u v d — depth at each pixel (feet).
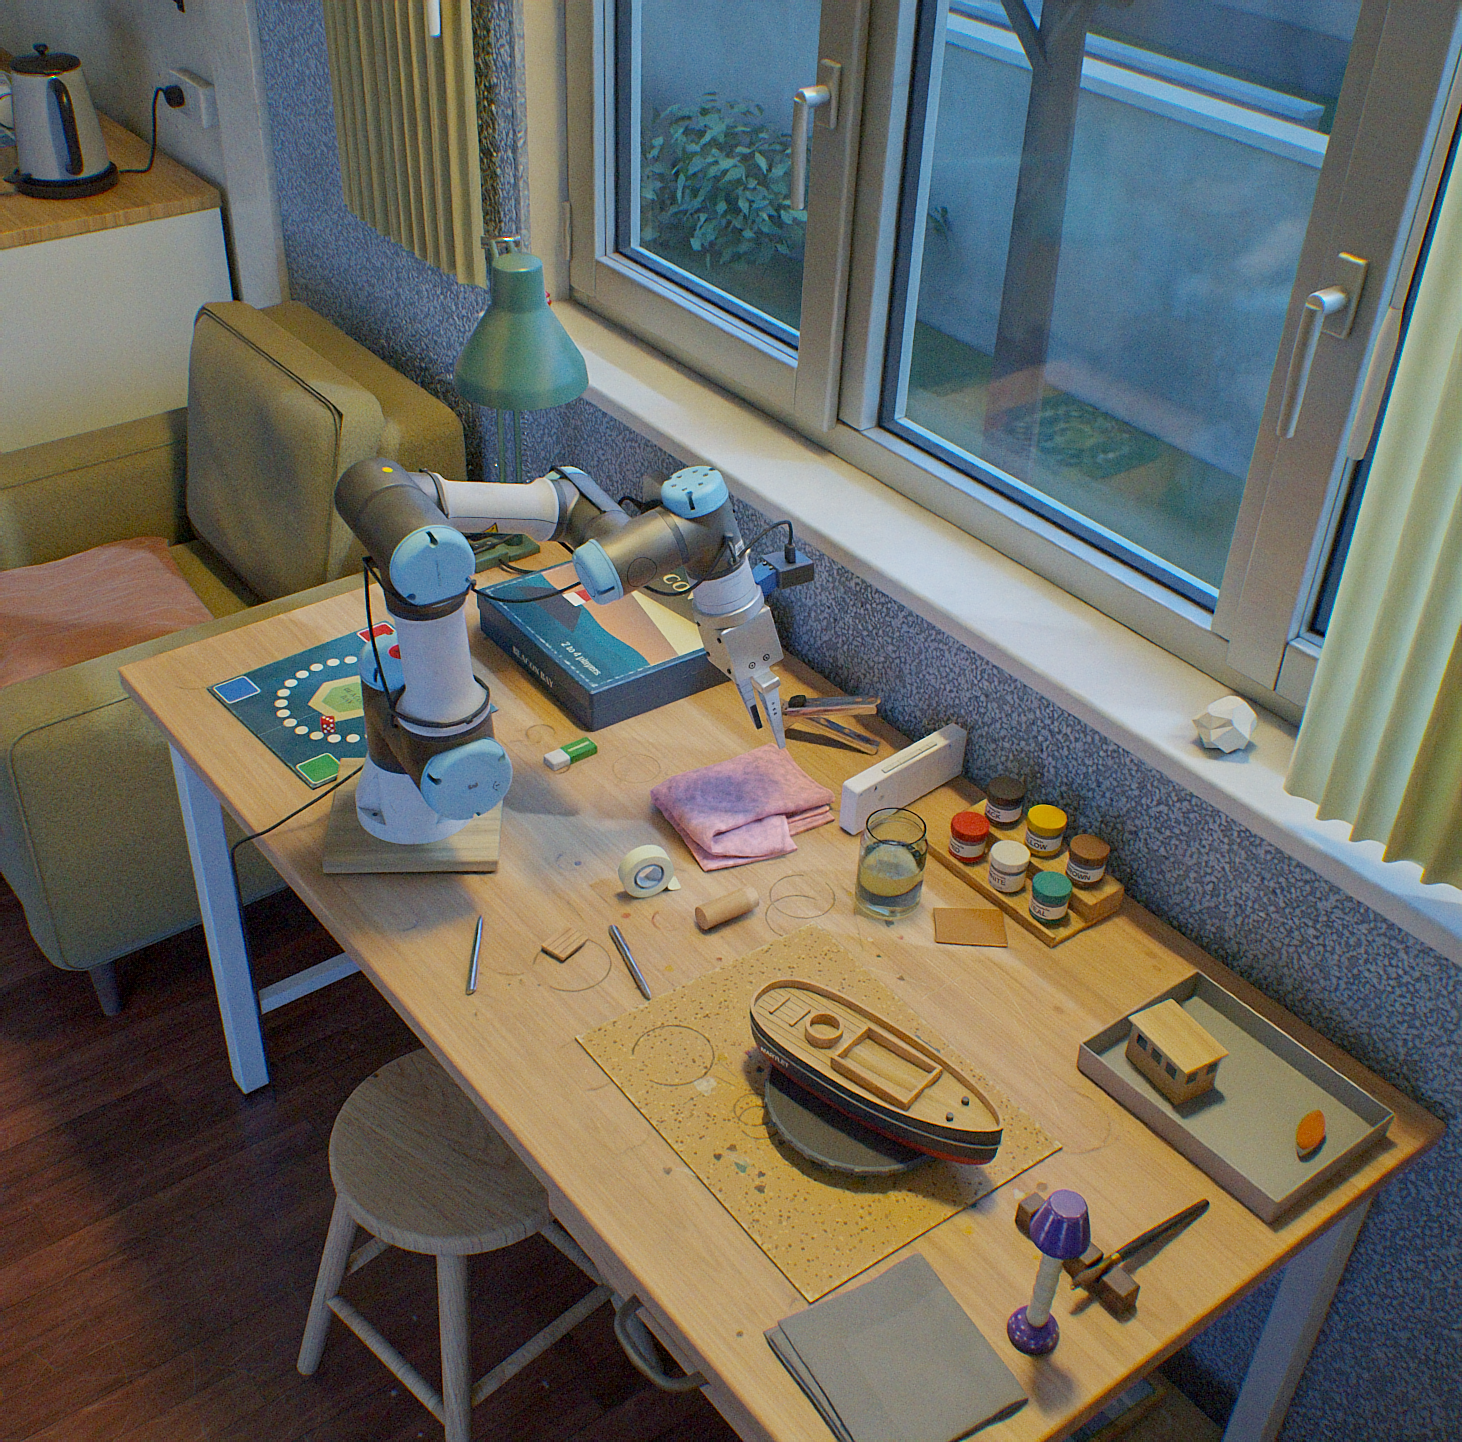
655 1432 7.007
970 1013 5.563
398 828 5.995
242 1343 7.267
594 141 7.509
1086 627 6.054
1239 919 5.749
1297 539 5.252
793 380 6.963
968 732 6.553
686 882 6.027
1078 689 5.743
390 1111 6.423
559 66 7.594
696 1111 5.180
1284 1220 4.944
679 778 6.301
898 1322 4.594
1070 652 5.922
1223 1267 4.806
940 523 6.616
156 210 10.185
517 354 5.940
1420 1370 5.810
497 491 5.503
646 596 7.160
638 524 5.456
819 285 6.627
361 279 9.386
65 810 7.751
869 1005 5.563
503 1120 5.145
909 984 5.660
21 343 10.097
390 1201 6.089
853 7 5.969
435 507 5.170
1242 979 5.735
